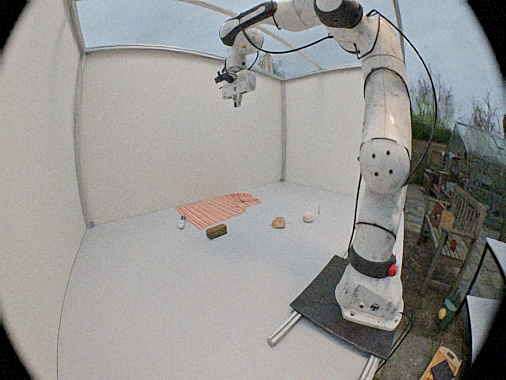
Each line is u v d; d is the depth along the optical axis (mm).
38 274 158
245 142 1490
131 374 176
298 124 1645
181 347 279
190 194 1227
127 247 634
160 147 1029
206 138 1243
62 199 434
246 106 1435
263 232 818
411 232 1904
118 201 884
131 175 925
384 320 251
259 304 419
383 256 277
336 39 313
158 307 378
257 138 1575
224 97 702
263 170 1688
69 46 316
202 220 948
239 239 761
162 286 459
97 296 340
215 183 1356
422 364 296
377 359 179
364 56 244
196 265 579
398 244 572
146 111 921
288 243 715
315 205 1142
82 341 179
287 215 1002
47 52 157
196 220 946
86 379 96
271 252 659
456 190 973
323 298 384
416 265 1233
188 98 1093
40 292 139
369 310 283
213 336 320
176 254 633
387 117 219
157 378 191
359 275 313
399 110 208
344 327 284
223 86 696
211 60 1140
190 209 1107
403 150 186
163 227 850
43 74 180
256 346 298
